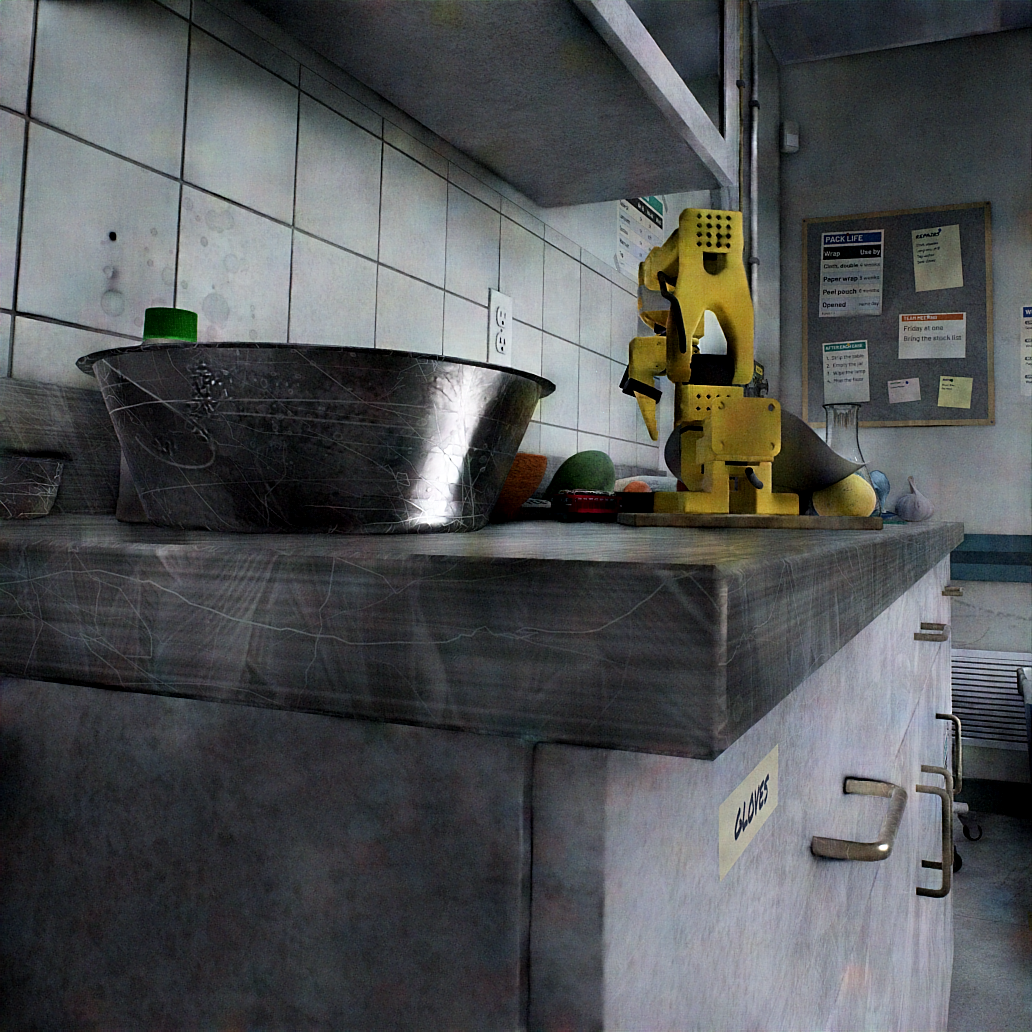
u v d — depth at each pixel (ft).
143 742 0.802
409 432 1.174
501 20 3.176
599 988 0.641
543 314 5.135
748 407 2.237
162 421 1.151
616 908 0.660
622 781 0.675
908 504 5.007
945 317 10.327
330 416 1.128
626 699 0.628
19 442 2.287
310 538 1.007
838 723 1.615
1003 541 9.918
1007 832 9.171
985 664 9.939
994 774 9.837
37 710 0.852
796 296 11.018
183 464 1.156
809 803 1.353
